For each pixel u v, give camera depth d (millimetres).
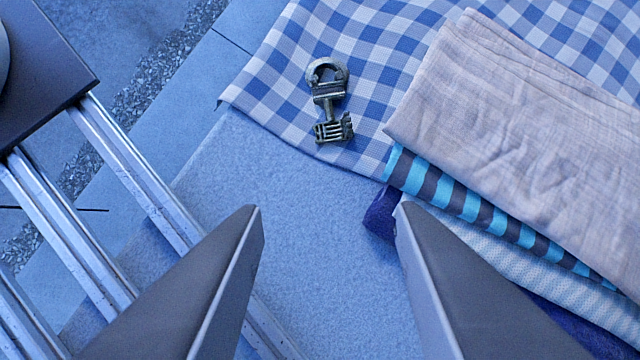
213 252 83
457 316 61
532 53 274
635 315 237
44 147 1148
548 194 234
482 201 234
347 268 254
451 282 69
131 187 238
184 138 1156
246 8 1216
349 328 249
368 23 277
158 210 237
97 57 1190
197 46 1196
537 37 278
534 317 59
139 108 1171
